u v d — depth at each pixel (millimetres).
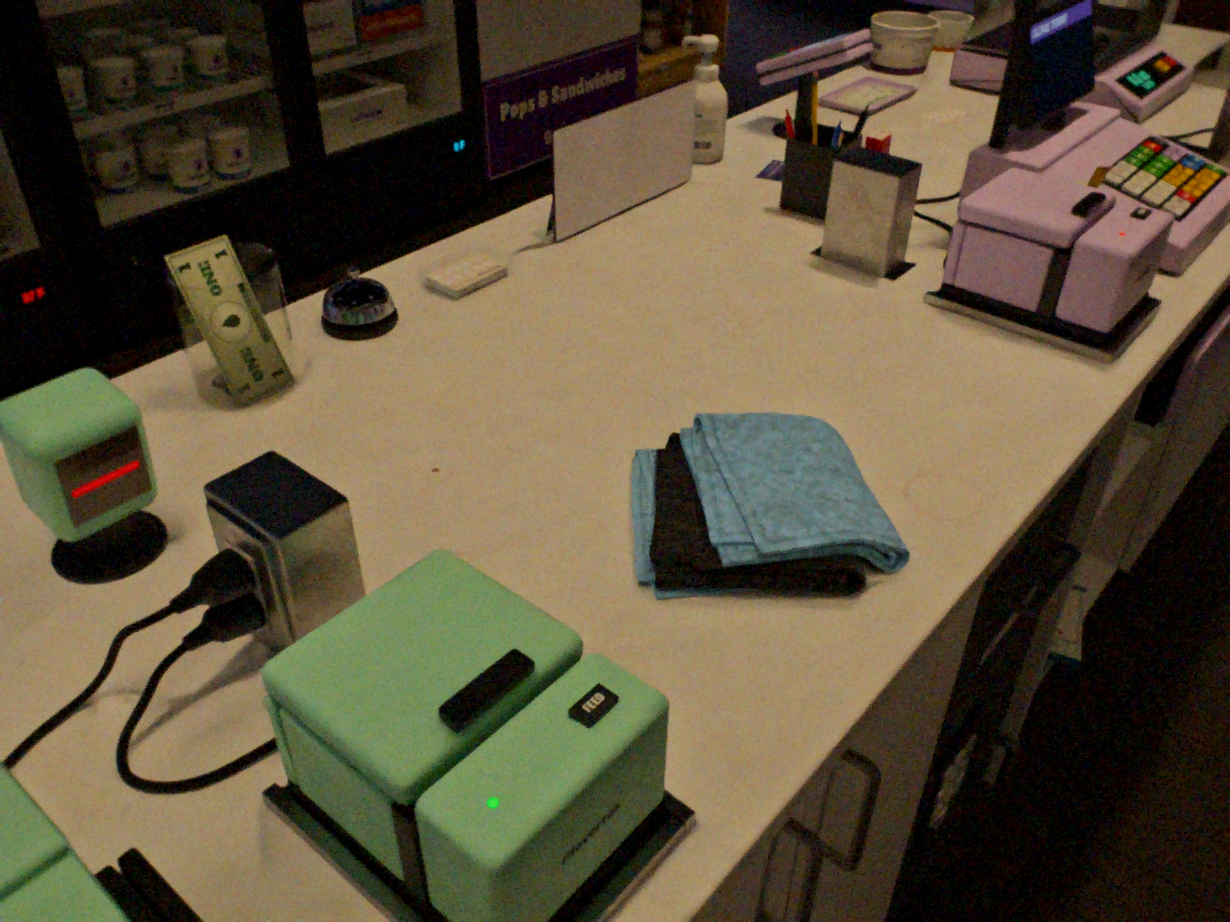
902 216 1256
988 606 1127
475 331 1167
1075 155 1401
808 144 1381
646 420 1027
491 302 1223
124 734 692
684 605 819
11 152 2419
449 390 1068
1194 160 1451
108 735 711
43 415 759
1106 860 1611
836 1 5833
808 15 5875
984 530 897
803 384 1084
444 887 554
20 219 2559
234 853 640
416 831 552
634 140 1390
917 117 1780
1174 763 1760
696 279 1277
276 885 623
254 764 694
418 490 934
